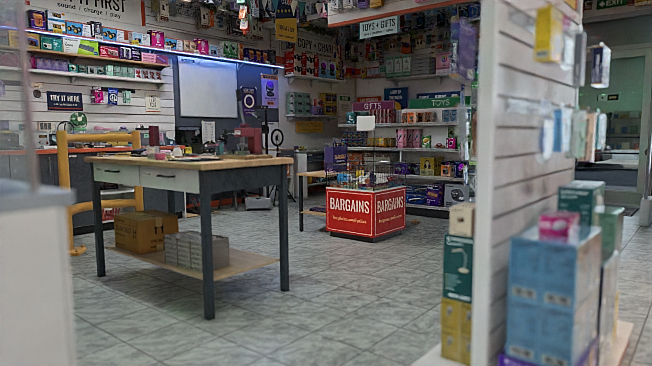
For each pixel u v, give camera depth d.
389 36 7.753
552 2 1.920
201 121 6.460
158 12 5.746
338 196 4.600
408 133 6.086
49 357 1.137
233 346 2.302
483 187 1.520
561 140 1.637
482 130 1.504
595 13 6.487
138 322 2.605
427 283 3.240
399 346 2.288
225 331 2.477
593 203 1.715
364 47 8.926
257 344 2.322
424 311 2.733
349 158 6.662
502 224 1.626
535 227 1.659
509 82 1.588
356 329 2.490
